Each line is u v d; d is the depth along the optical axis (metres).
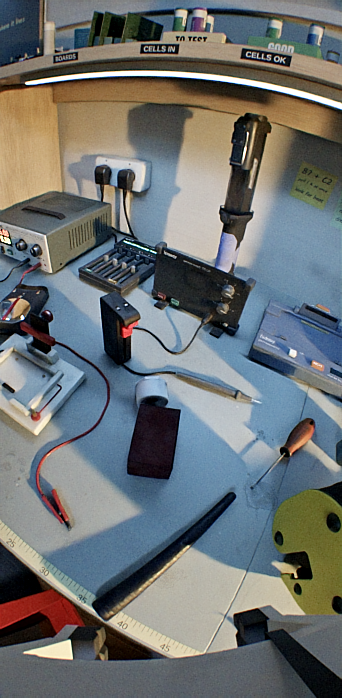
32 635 0.418
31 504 0.275
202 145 0.503
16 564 0.743
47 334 0.367
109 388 0.394
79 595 0.217
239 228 0.464
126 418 0.368
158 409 0.326
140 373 0.416
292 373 0.438
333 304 0.586
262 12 0.261
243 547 0.268
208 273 0.441
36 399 0.343
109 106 0.521
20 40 0.434
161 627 0.204
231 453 0.349
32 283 0.545
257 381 0.434
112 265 0.583
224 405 0.398
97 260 0.575
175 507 0.296
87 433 0.344
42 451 0.321
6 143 0.498
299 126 0.365
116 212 0.728
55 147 0.624
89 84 0.463
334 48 0.263
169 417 0.320
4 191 0.570
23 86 0.437
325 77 0.162
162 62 0.231
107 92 0.464
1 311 0.428
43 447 0.325
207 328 0.504
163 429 0.309
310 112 0.339
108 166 0.589
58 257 0.553
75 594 0.217
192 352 0.461
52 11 0.368
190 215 0.631
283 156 0.443
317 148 0.401
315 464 0.344
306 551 0.210
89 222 0.588
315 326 0.496
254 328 0.519
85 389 0.391
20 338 0.420
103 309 0.367
